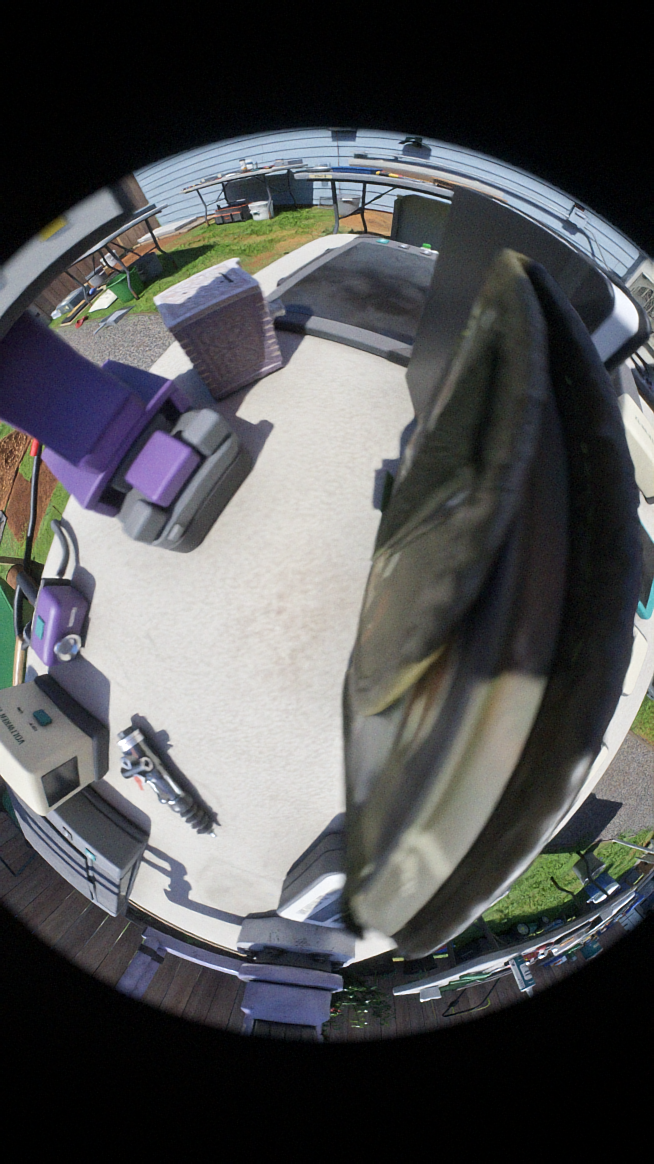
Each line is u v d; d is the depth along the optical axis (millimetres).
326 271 161
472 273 51
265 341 138
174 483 115
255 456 172
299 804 168
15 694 123
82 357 63
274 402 173
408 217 600
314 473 171
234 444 136
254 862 168
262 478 172
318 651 169
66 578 169
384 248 160
